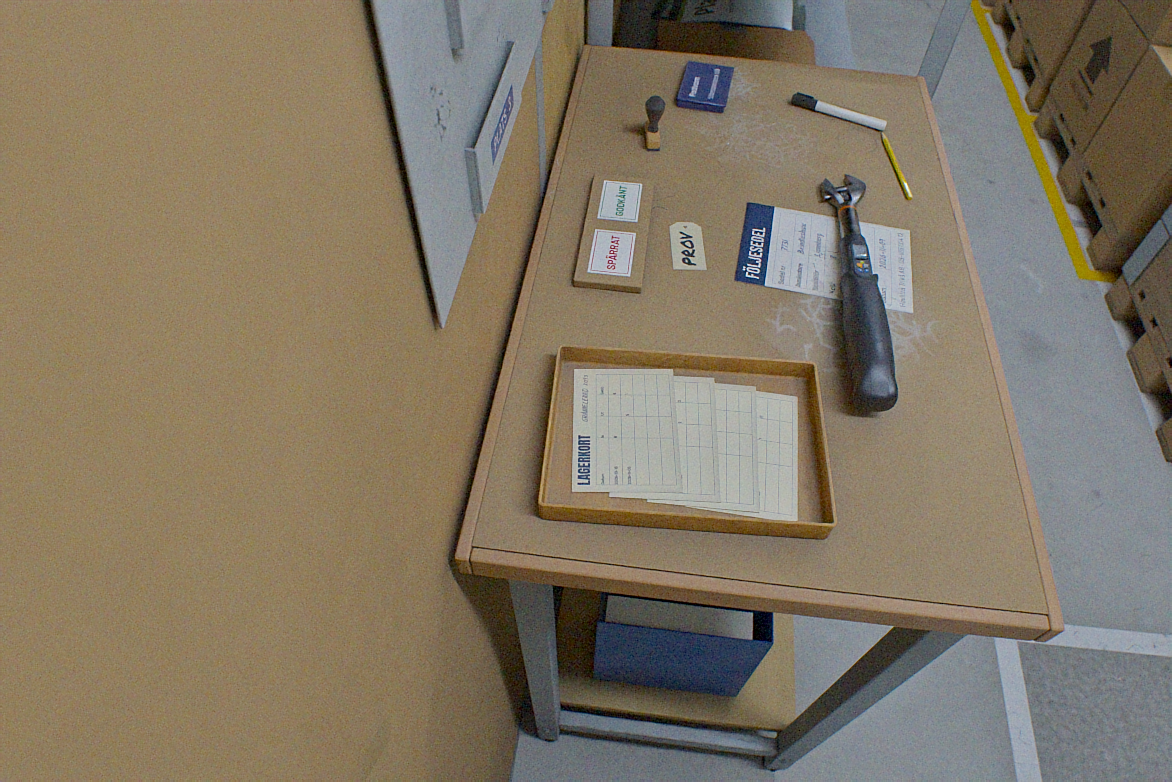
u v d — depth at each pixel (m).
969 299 0.867
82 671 0.213
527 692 1.508
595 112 1.076
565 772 1.420
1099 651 1.565
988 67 2.965
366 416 0.432
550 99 0.971
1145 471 1.836
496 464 0.725
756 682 1.361
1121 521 1.752
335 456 0.392
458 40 0.478
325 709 0.414
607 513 0.670
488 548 0.675
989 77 2.920
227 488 0.287
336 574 0.411
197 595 0.273
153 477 0.239
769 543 0.680
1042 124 2.661
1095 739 1.457
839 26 1.898
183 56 0.228
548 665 1.011
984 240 2.337
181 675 0.266
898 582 0.659
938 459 0.736
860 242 0.864
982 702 1.502
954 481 0.721
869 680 0.903
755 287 0.872
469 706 0.877
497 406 0.767
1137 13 2.122
